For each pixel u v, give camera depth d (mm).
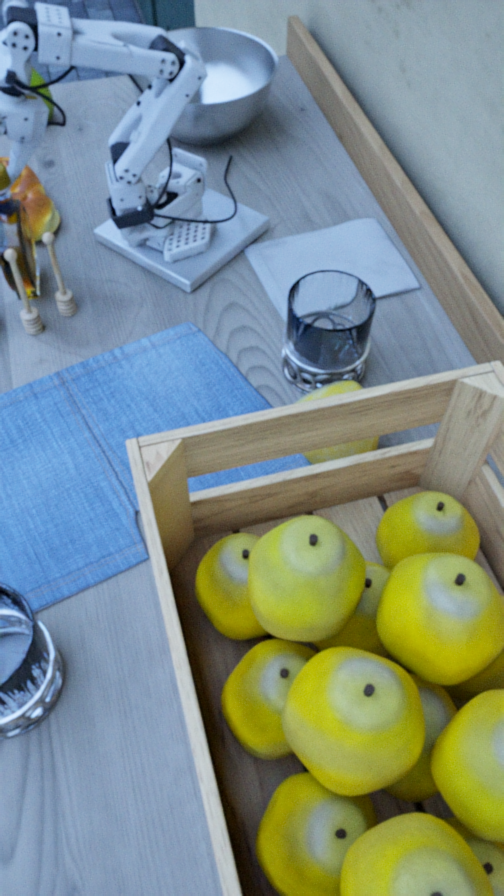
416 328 822
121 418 738
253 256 887
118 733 560
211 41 1057
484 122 742
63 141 1036
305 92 1122
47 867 507
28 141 727
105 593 628
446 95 802
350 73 1045
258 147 1032
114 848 514
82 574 635
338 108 1018
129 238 838
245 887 489
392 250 891
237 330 817
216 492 598
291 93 1119
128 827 522
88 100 1101
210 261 858
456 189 825
